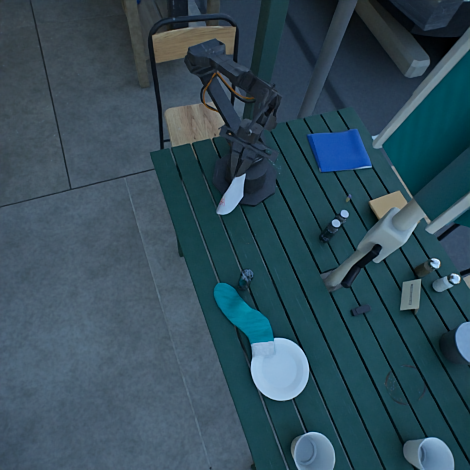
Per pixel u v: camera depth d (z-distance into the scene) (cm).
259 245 101.4
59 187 185.4
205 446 142.1
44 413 140.9
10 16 236.6
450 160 45.9
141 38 191.8
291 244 102.6
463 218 50.0
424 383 89.6
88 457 136.1
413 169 49.0
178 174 108.9
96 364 150.8
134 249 175.1
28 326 154.3
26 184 184.1
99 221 179.5
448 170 45.1
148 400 147.0
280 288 96.5
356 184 114.5
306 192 111.0
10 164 188.1
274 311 93.6
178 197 105.3
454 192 41.3
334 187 113.0
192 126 154.1
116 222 180.3
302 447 80.2
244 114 201.5
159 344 157.1
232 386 84.6
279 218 105.9
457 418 86.8
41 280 163.5
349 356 90.6
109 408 144.1
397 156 48.6
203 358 156.6
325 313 94.8
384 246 69.6
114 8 251.7
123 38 239.4
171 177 108.1
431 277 102.9
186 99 221.4
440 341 94.3
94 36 237.2
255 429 81.1
